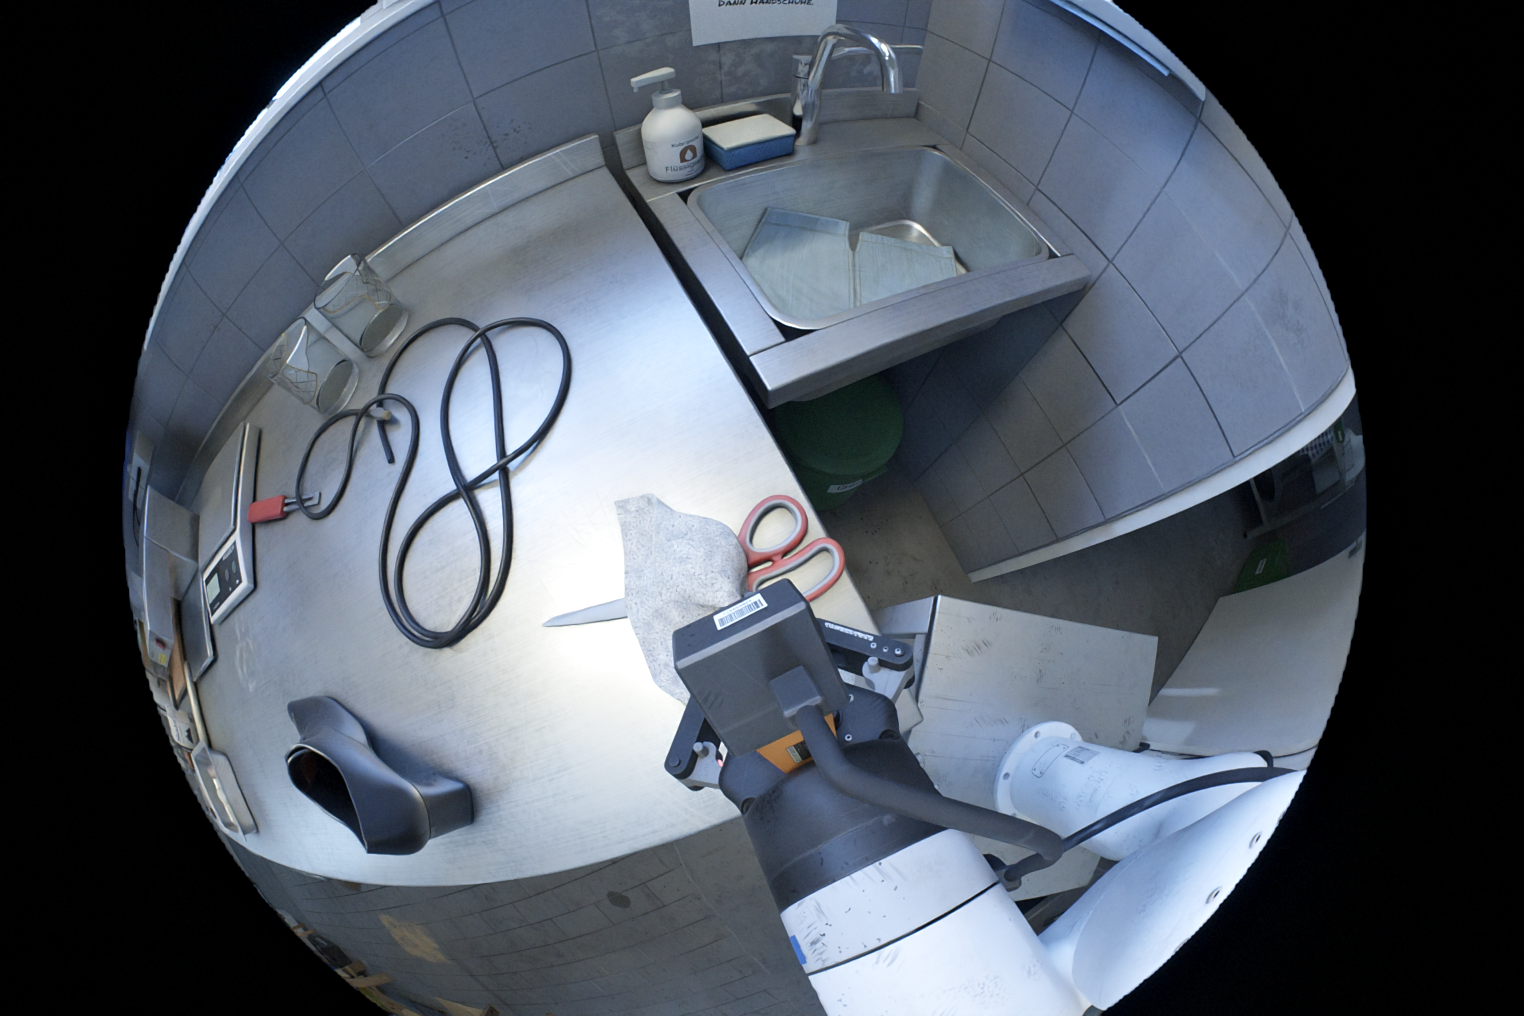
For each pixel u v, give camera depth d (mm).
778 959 848
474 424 341
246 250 202
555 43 266
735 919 903
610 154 459
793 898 106
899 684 185
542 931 859
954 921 77
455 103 274
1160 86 114
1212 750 561
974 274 408
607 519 315
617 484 322
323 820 223
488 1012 588
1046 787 289
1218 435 329
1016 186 459
